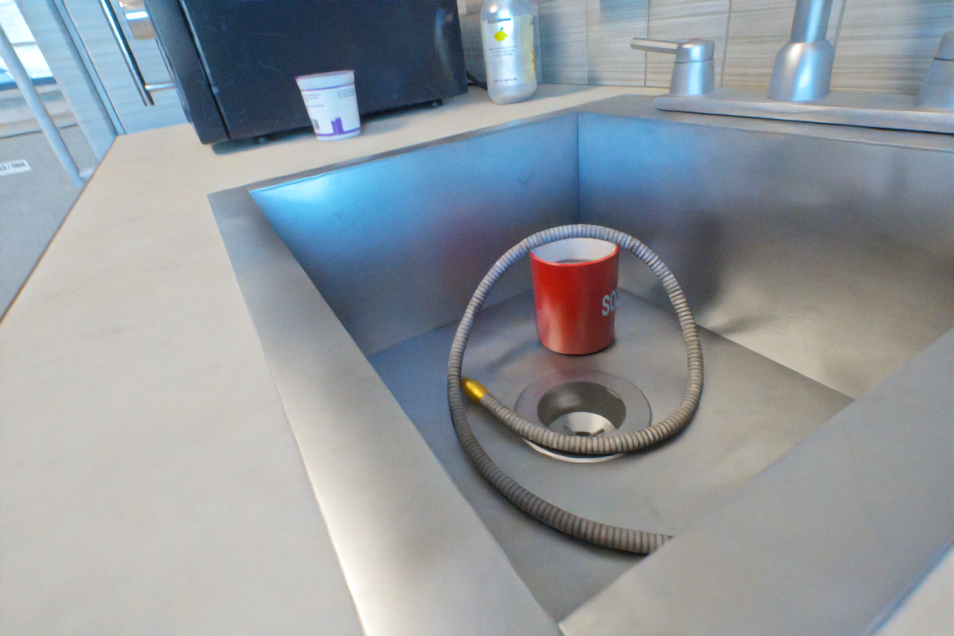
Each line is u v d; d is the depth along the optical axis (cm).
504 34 60.2
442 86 67.9
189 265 27.6
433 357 49.4
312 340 18.3
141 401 16.8
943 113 29.8
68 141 171.8
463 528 10.7
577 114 52.9
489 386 44.4
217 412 15.8
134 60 60.9
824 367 38.9
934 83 30.3
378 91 63.9
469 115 60.9
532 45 62.4
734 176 39.8
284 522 11.8
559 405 43.8
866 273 33.9
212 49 53.5
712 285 45.5
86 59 87.5
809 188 35.1
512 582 9.5
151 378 18.0
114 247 32.1
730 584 9.0
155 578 10.9
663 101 46.5
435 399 43.8
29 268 179.9
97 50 86.9
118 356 19.7
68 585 11.0
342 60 60.3
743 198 39.8
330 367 16.6
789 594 8.7
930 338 32.0
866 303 34.6
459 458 37.5
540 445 37.3
